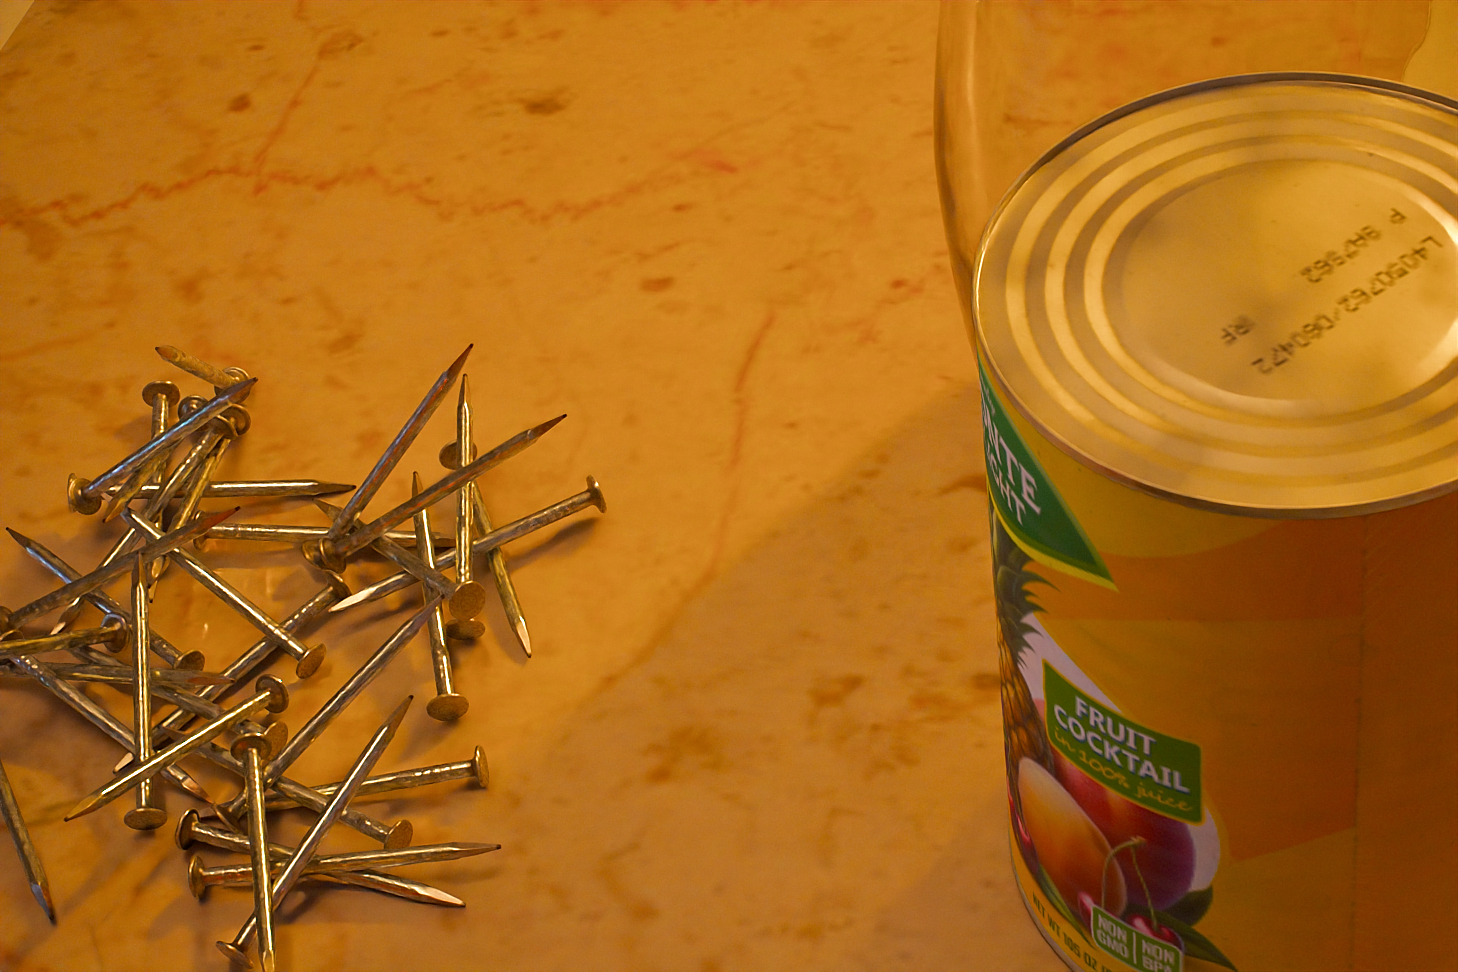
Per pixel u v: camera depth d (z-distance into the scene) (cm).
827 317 60.2
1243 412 42.9
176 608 57.8
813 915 51.6
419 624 54.1
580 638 56.0
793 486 57.6
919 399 58.6
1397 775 45.1
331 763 55.0
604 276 61.8
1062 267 44.9
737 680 54.9
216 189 65.0
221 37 68.2
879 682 54.4
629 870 52.6
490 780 54.2
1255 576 42.5
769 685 54.7
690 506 57.6
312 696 56.0
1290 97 46.7
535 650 56.0
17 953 53.3
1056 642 45.5
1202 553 42.5
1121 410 43.1
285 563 58.1
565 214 63.1
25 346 62.8
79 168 66.0
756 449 58.3
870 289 60.6
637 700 54.9
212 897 53.5
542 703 55.2
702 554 56.9
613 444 58.9
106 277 63.7
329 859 52.9
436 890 52.6
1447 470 42.0
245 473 59.7
